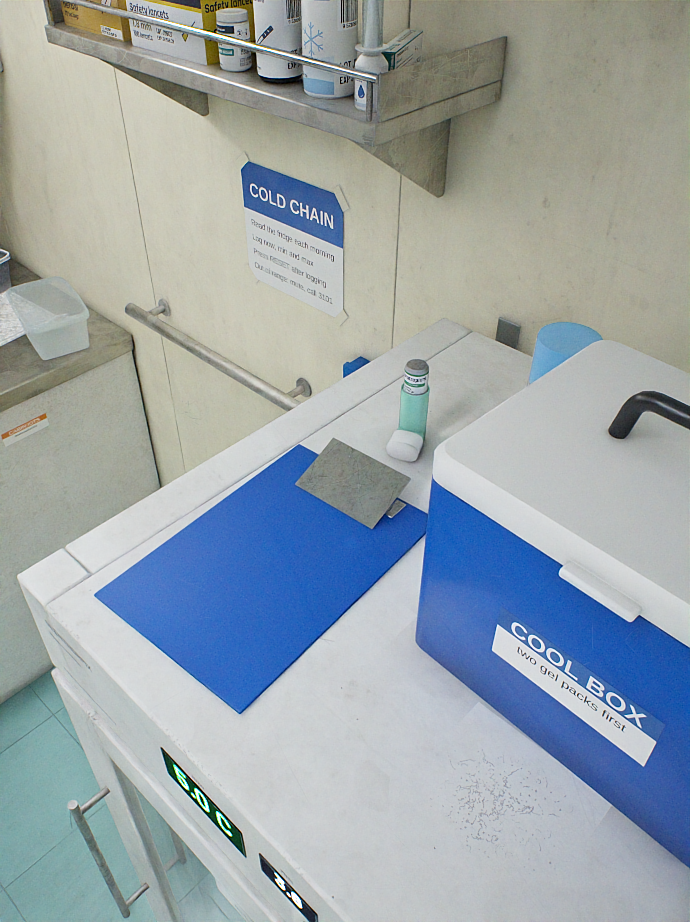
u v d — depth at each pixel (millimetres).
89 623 596
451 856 466
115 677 561
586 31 715
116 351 1660
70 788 1835
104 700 623
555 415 482
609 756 464
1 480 1609
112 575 633
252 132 1099
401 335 1086
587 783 494
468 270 947
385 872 459
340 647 579
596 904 446
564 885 453
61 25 976
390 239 1012
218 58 840
